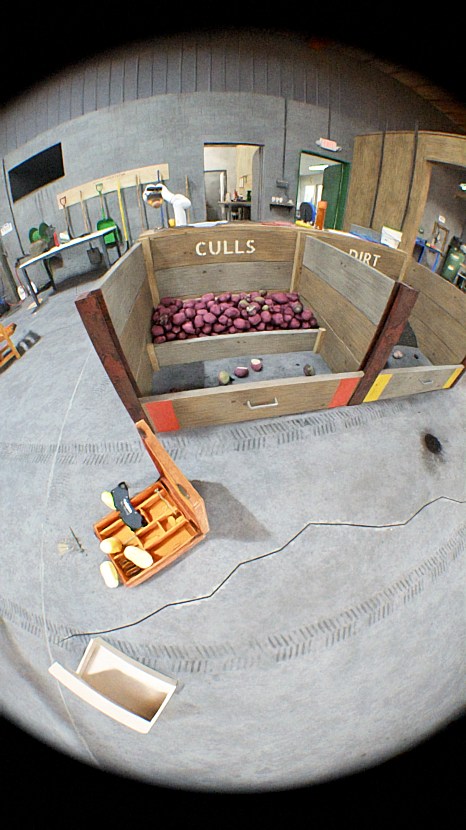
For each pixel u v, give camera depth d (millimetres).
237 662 478
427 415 1168
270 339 1395
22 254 2387
